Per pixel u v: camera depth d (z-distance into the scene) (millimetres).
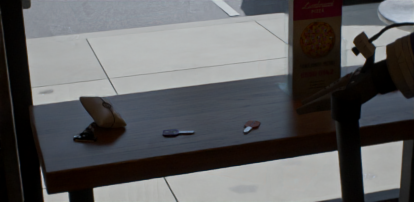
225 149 1316
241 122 1413
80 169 1256
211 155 1313
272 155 1346
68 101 1538
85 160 1281
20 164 1673
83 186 1267
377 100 1495
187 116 1447
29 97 1629
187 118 1438
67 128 1410
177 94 1557
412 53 1206
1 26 1460
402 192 1546
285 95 1534
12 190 1576
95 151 1313
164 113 1464
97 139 1358
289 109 1465
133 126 1410
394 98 1502
